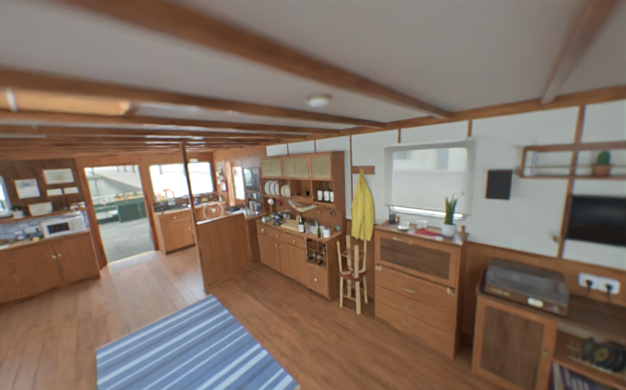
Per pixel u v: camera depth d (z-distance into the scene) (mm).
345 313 2679
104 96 796
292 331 2453
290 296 3070
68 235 3558
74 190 3994
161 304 3071
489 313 1687
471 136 1913
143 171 4719
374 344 2223
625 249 1452
